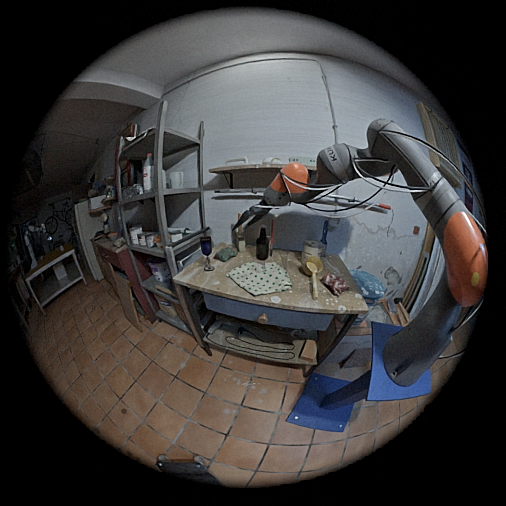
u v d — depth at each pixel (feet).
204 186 3.021
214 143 2.560
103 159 4.018
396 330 0.864
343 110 1.444
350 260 2.552
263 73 1.473
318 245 2.074
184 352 2.900
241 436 0.895
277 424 1.149
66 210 6.824
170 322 3.432
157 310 3.884
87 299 3.599
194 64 1.307
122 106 1.887
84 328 2.216
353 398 0.797
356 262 2.515
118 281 3.182
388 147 0.544
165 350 2.825
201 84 1.876
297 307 1.410
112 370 1.542
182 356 2.768
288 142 2.161
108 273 3.615
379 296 1.613
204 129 2.457
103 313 3.313
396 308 1.993
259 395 1.908
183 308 2.518
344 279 1.778
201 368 2.526
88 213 4.102
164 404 1.339
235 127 2.299
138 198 2.033
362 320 1.947
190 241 2.834
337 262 2.285
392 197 1.745
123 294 3.199
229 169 2.250
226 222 3.190
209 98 2.070
